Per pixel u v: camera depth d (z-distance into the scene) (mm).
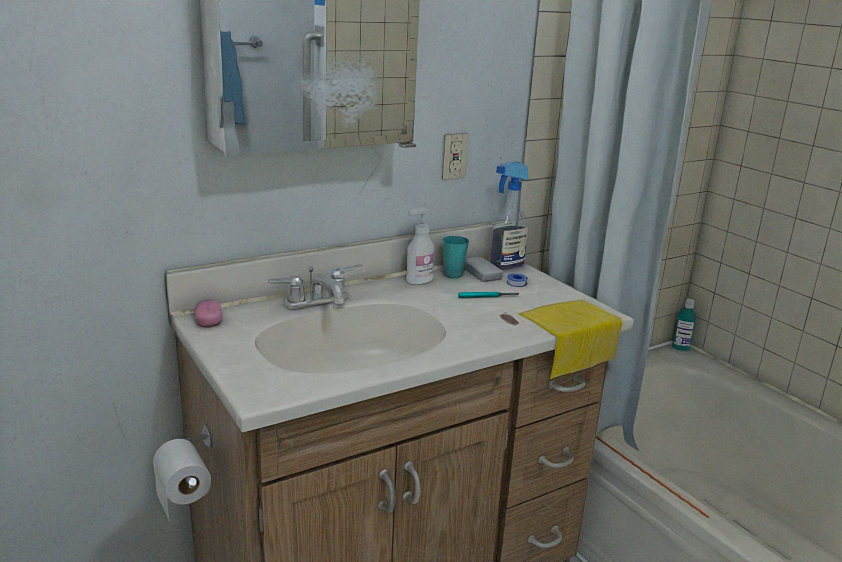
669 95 1742
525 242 1992
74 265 1508
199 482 1427
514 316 1714
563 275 2066
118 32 1404
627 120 1722
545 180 2090
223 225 1646
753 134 2313
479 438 1642
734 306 2471
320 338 1713
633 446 1954
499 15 1833
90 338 1577
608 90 1756
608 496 2031
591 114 1893
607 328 1692
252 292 1718
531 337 1616
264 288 1730
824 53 2084
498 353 1546
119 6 1389
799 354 2296
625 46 1742
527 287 1881
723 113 2391
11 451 1570
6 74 1331
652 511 1898
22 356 1515
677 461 2526
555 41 1942
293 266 1751
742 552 1680
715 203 2471
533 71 1939
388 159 1809
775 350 2366
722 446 2459
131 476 1739
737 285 2449
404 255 1908
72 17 1355
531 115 1985
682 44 1701
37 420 1577
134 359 1644
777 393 2365
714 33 2245
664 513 1863
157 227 1571
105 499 1724
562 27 1938
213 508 1626
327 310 1705
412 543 1645
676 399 2533
